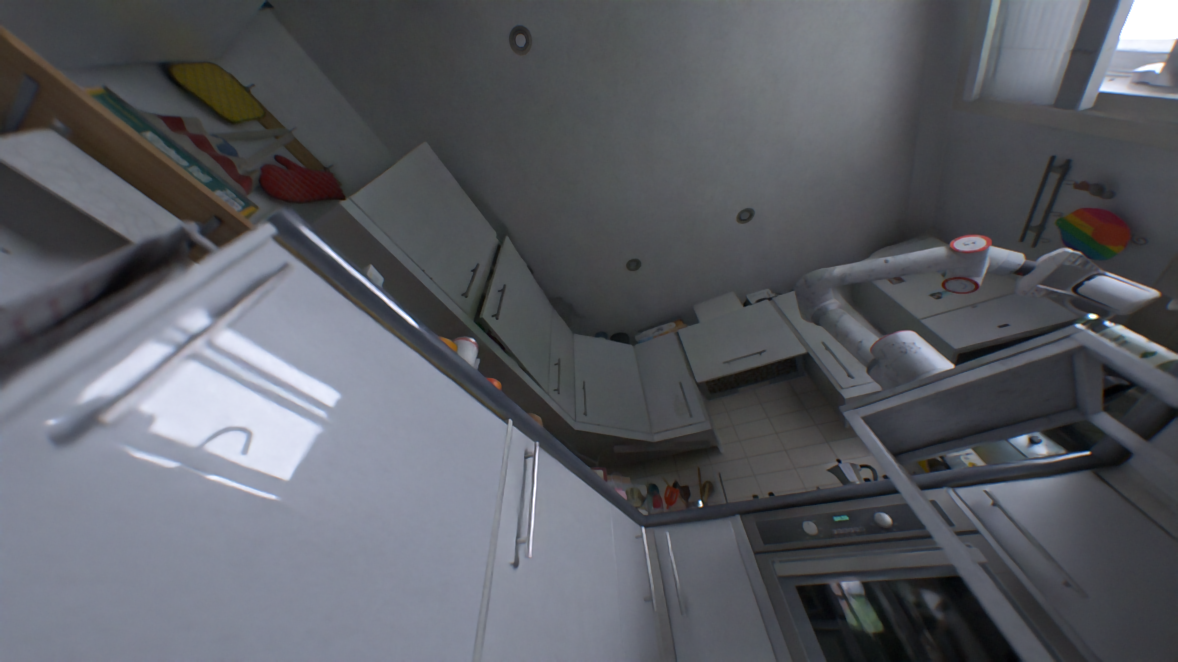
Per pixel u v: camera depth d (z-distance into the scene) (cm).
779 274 227.5
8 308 32.7
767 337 193.6
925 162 175.7
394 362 58.0
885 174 181.7
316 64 156.3
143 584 27.5
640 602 106.5
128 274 49.7
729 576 111.8
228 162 99.2
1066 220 127.3
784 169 181.5
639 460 212.9
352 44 150.9
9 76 60.4
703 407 187.3
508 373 156.1
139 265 48.6
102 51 78.0
